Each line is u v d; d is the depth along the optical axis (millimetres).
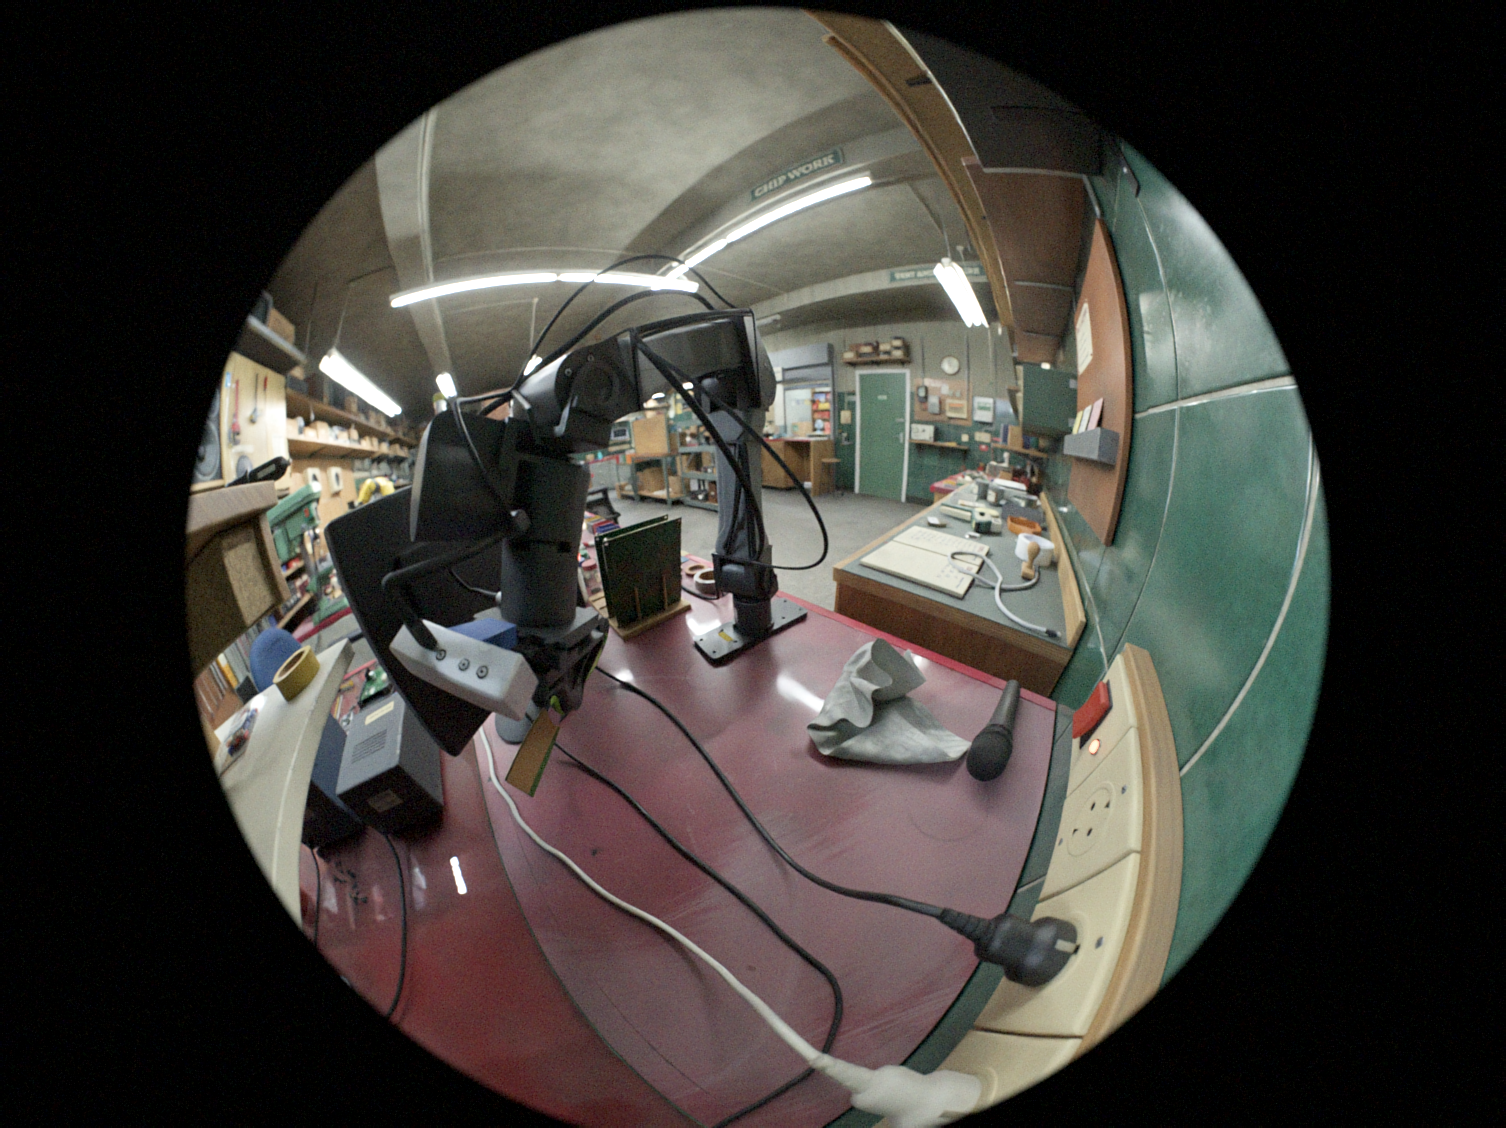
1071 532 518
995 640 421
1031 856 152
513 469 143
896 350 3528
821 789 281
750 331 292
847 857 212
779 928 155
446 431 101
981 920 63
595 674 448
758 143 638
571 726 354
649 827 244
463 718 238
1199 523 70
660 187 974
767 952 138
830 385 4680
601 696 407
